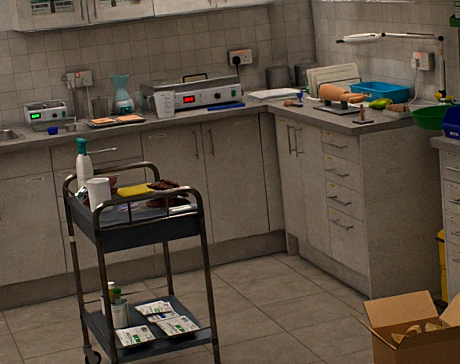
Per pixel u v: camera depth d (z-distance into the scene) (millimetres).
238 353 4535
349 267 5084
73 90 5730
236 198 5753
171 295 4607
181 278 5669
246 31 6199
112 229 3825
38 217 5380
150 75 6041
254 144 5731
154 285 5597
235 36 6180
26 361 4709
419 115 4535
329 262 5480
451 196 4327
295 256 5854
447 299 4777
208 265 3981
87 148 5403
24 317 5307
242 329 4815
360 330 4657
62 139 5308
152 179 5560
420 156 4850
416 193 4880
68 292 5580
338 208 5084
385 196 4824
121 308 4204
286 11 6265
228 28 6155
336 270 5409
